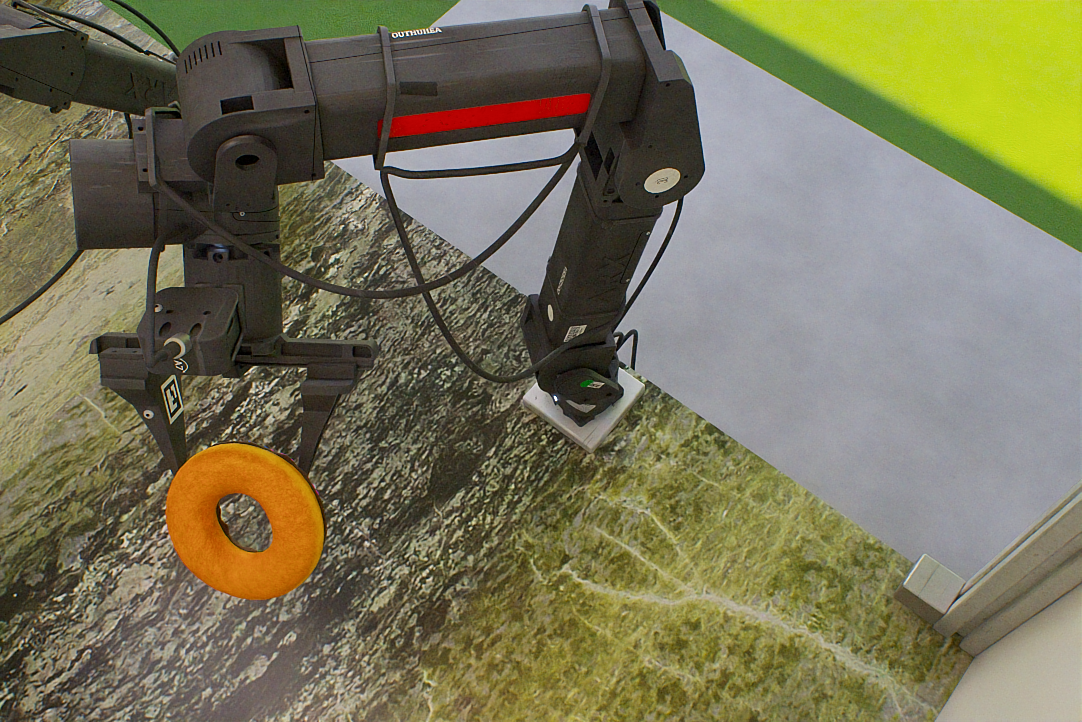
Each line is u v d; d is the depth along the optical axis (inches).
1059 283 76.49
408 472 39.02
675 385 73.50
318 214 44.50
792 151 82.60
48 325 42.33
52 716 35.31
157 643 36.35
